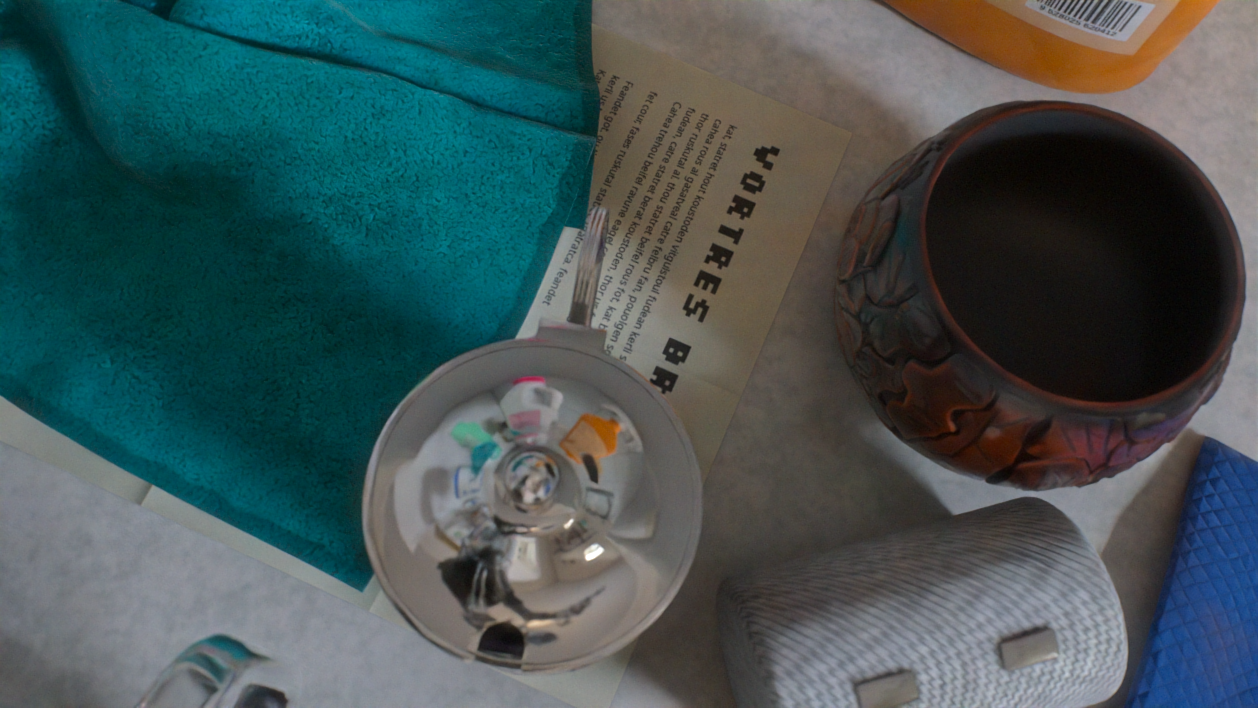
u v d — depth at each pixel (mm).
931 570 215
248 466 249
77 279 260
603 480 184
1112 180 260
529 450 173
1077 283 273
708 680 245
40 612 238
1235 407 278
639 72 296
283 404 255
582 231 279
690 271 278
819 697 202
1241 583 256
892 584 213
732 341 272
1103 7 267
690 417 265
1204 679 248
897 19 309
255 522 245
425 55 273
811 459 264
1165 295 260
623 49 298
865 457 266
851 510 261
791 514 259
